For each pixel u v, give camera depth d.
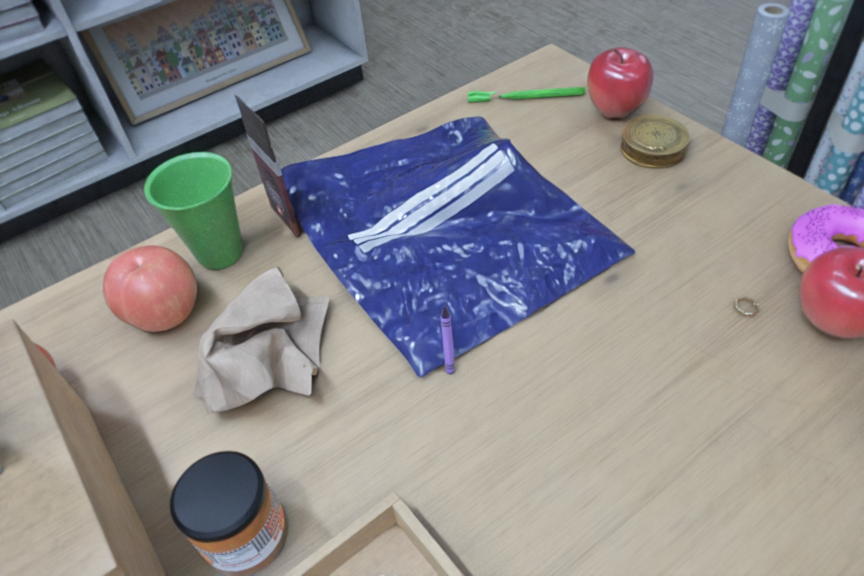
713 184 0.765
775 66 0.988
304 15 2.379
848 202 1.036
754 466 0.544
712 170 0.780
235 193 1.992
